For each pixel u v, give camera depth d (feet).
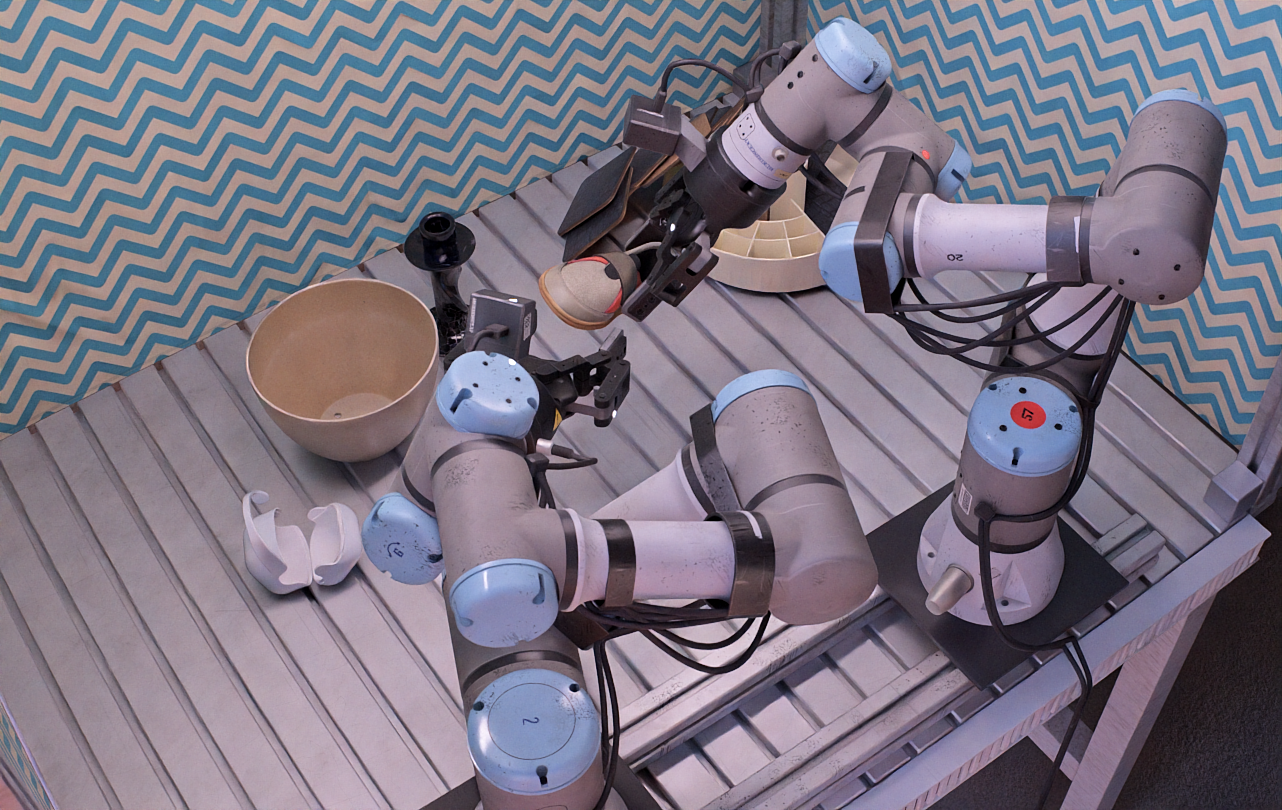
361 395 5.120
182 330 5.207
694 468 3.538
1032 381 4.126
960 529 4.316
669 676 4.490
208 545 4.744
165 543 4.744
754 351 5.296
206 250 5.052
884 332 5.365
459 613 2.993
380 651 4.520
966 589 4.339
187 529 4.780
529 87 5.493
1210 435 5.098
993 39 5.133
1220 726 7.495
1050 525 4.255
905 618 4.629
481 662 3.616
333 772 4.265
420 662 4.545
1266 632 7.846
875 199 3.817
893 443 5.053
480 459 3.154
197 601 4.612
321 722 4.365
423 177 5.458
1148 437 5.088
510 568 2.990
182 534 4.767
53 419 5.051
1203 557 4.795
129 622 4.557
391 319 5.015
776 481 3.391
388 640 4.545
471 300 3.614
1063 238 3.595
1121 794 7.259
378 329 5.049
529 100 5.534
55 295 4.771
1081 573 4.555
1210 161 3.660
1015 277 5.548
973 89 5.347
